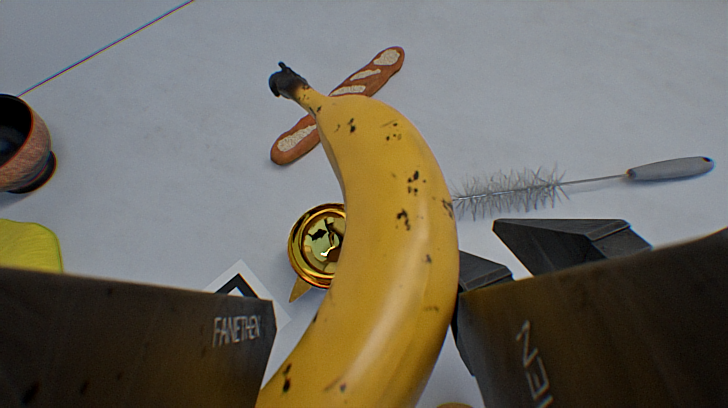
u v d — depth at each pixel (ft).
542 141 1.686
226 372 0.252
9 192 1.614
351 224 0.379
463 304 0.354
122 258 1.497
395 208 0.364
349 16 2.042
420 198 0.369
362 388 0.295
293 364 0.320
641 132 1.696
